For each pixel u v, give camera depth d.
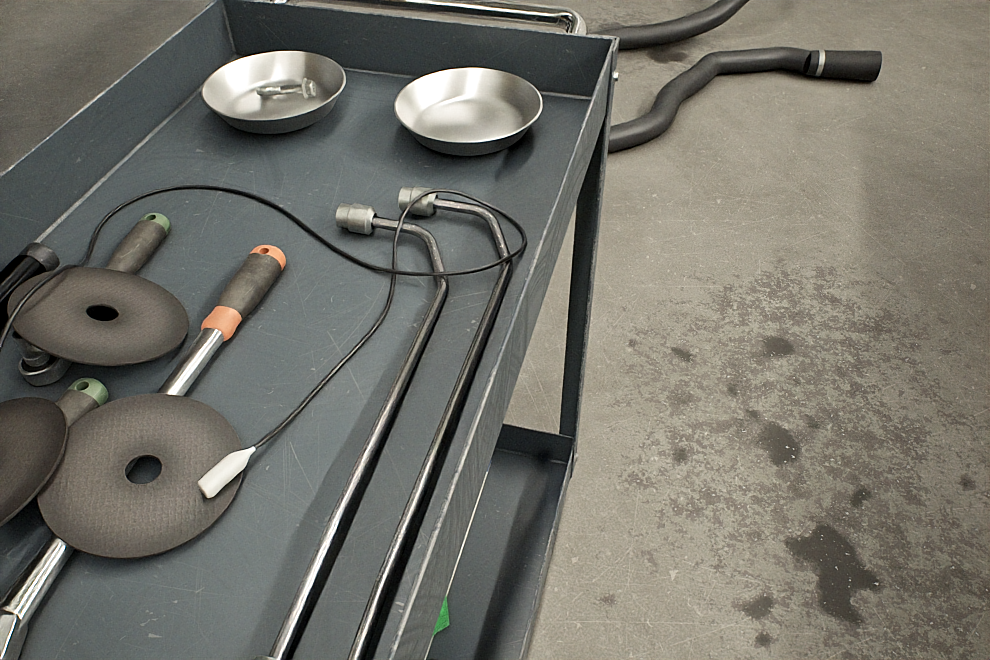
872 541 1.413
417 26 0.895
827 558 1.391
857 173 2.216
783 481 1.504
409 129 0.786
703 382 1.681
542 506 1.309
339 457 0.554
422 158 0.818
